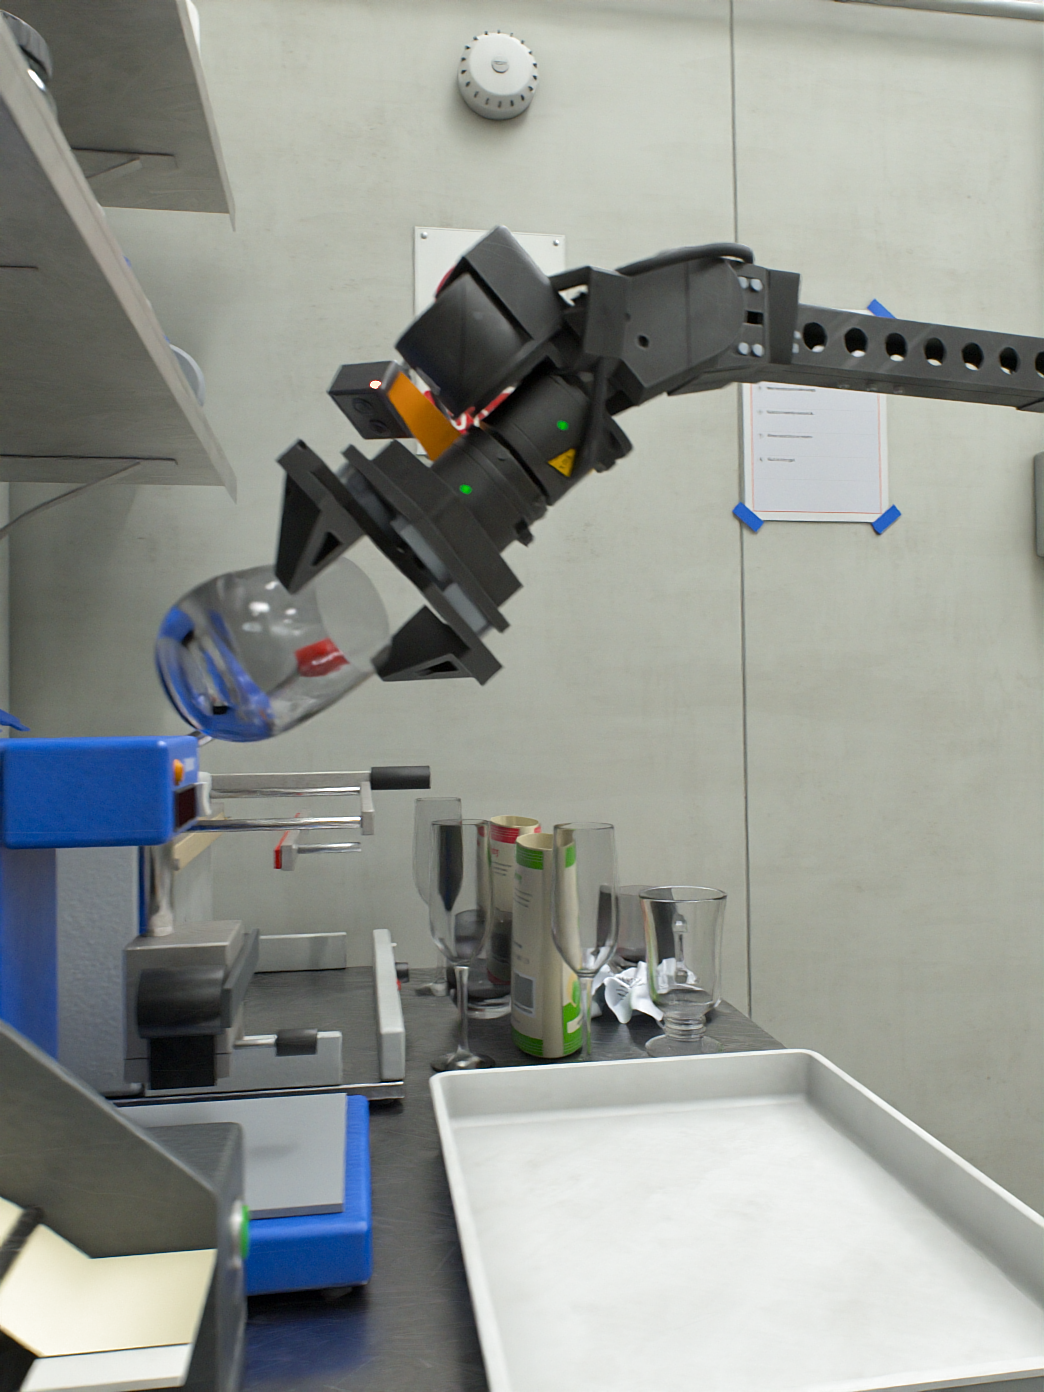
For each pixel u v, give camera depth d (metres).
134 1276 0.390
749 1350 0.508
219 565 1.332
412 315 1.377
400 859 1.358
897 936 1.460
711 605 1.430
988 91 1.511
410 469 0.501
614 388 0.546
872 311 1.471
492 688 1.381
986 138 1.509
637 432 1.419
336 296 1.362
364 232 1.370
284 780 1.225
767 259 1.453
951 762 1.478
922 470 1.481
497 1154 0.738
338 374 0.610
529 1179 0.698
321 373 1.357
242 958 0.642
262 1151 0.644
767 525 1.444
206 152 1.129
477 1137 0.769
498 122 1.400
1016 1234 0.570
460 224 1.389
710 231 1.442
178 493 1.326
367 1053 0.910
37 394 0.894
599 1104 0.812
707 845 1.421
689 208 1.438
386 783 1.236
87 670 1.305
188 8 0.993
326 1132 0.673
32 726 1.293
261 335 1.346
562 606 1.398
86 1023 0.804
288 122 1.358
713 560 1.431
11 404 0.922
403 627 0.571
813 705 1.449
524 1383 0.485
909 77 1.493
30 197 0.556
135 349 0.788
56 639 1.300
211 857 1.196
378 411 0.604
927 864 1.469
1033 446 1.509
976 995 1.476
